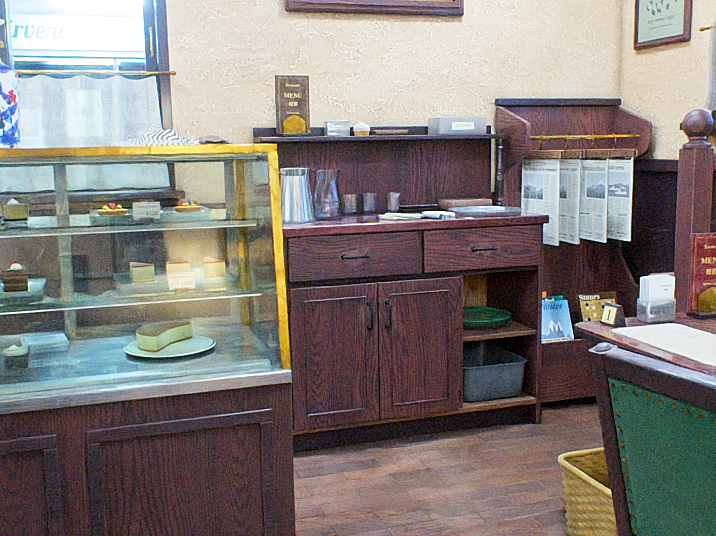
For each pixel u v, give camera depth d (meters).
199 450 1.890
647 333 2.122
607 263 3.857
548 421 3.367
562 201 3.541
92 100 3.069
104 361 2.034
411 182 3.494
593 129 3.735
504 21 3.565
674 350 1.946
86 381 1.823
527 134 3.353
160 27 3.120
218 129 3.241
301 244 2.901
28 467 1.775
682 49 3.383
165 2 3.113
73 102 3.040
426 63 3.478
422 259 3.084
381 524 2.480
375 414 3.082
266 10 3.237
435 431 3.248
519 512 2.543
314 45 3.316
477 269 3.153
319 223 3.004
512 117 3.451
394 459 2.990
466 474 2.843
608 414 1.368
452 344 3.144
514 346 3.467
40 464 1.782
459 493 2.689
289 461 1.964
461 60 3.527
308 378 2.977
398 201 3.487
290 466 1.967
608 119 3.752
